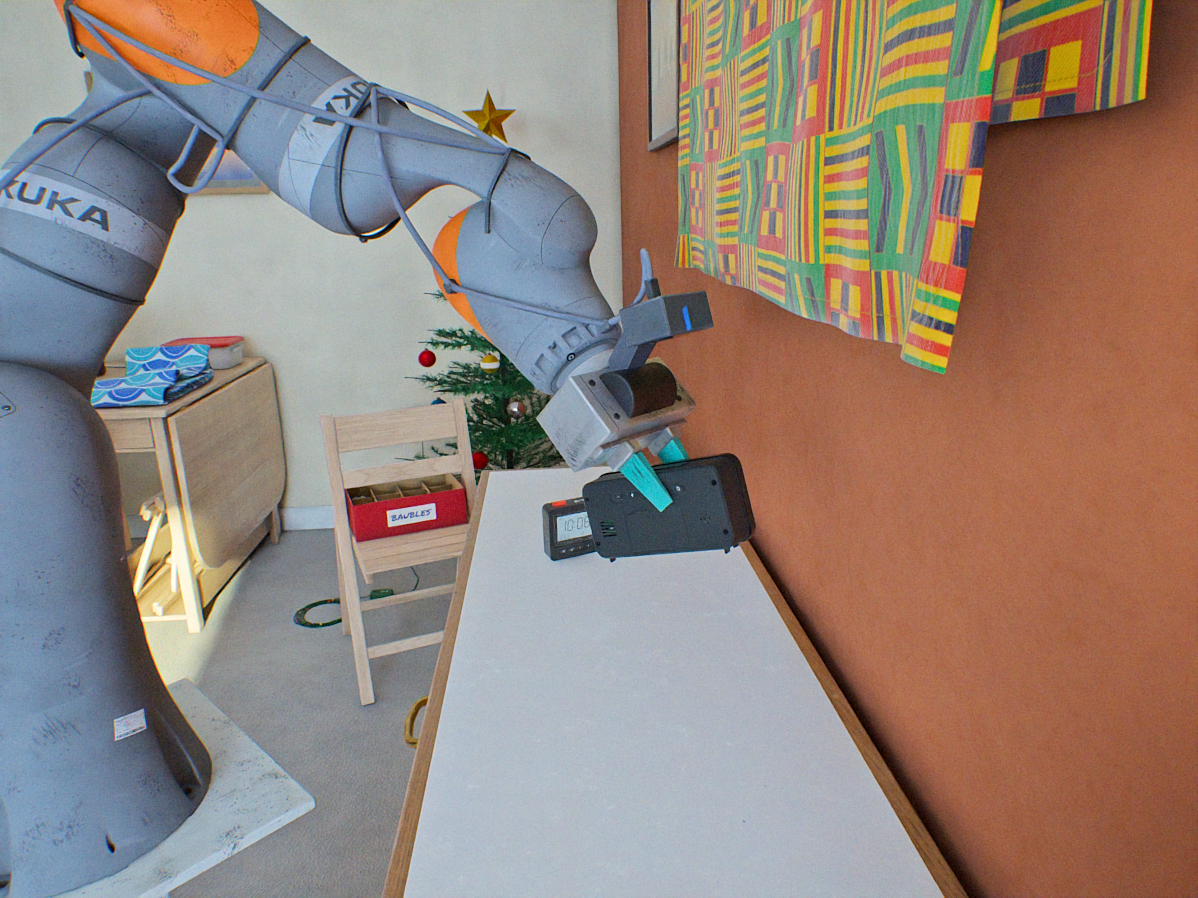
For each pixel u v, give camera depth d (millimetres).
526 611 1031
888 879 609
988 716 590
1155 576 419
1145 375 420
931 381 656
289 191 732
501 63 3049
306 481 3438
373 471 2255
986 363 572
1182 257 392
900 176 503
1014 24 482
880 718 793
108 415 2399
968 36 414
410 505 2207
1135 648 436
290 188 728
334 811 1829
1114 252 438
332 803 1854
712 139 1026
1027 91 470
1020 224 524
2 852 705
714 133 1016
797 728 787
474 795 709
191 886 1635
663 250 2110
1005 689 566
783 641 943
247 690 2307
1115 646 451
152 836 746
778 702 828
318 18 2970
